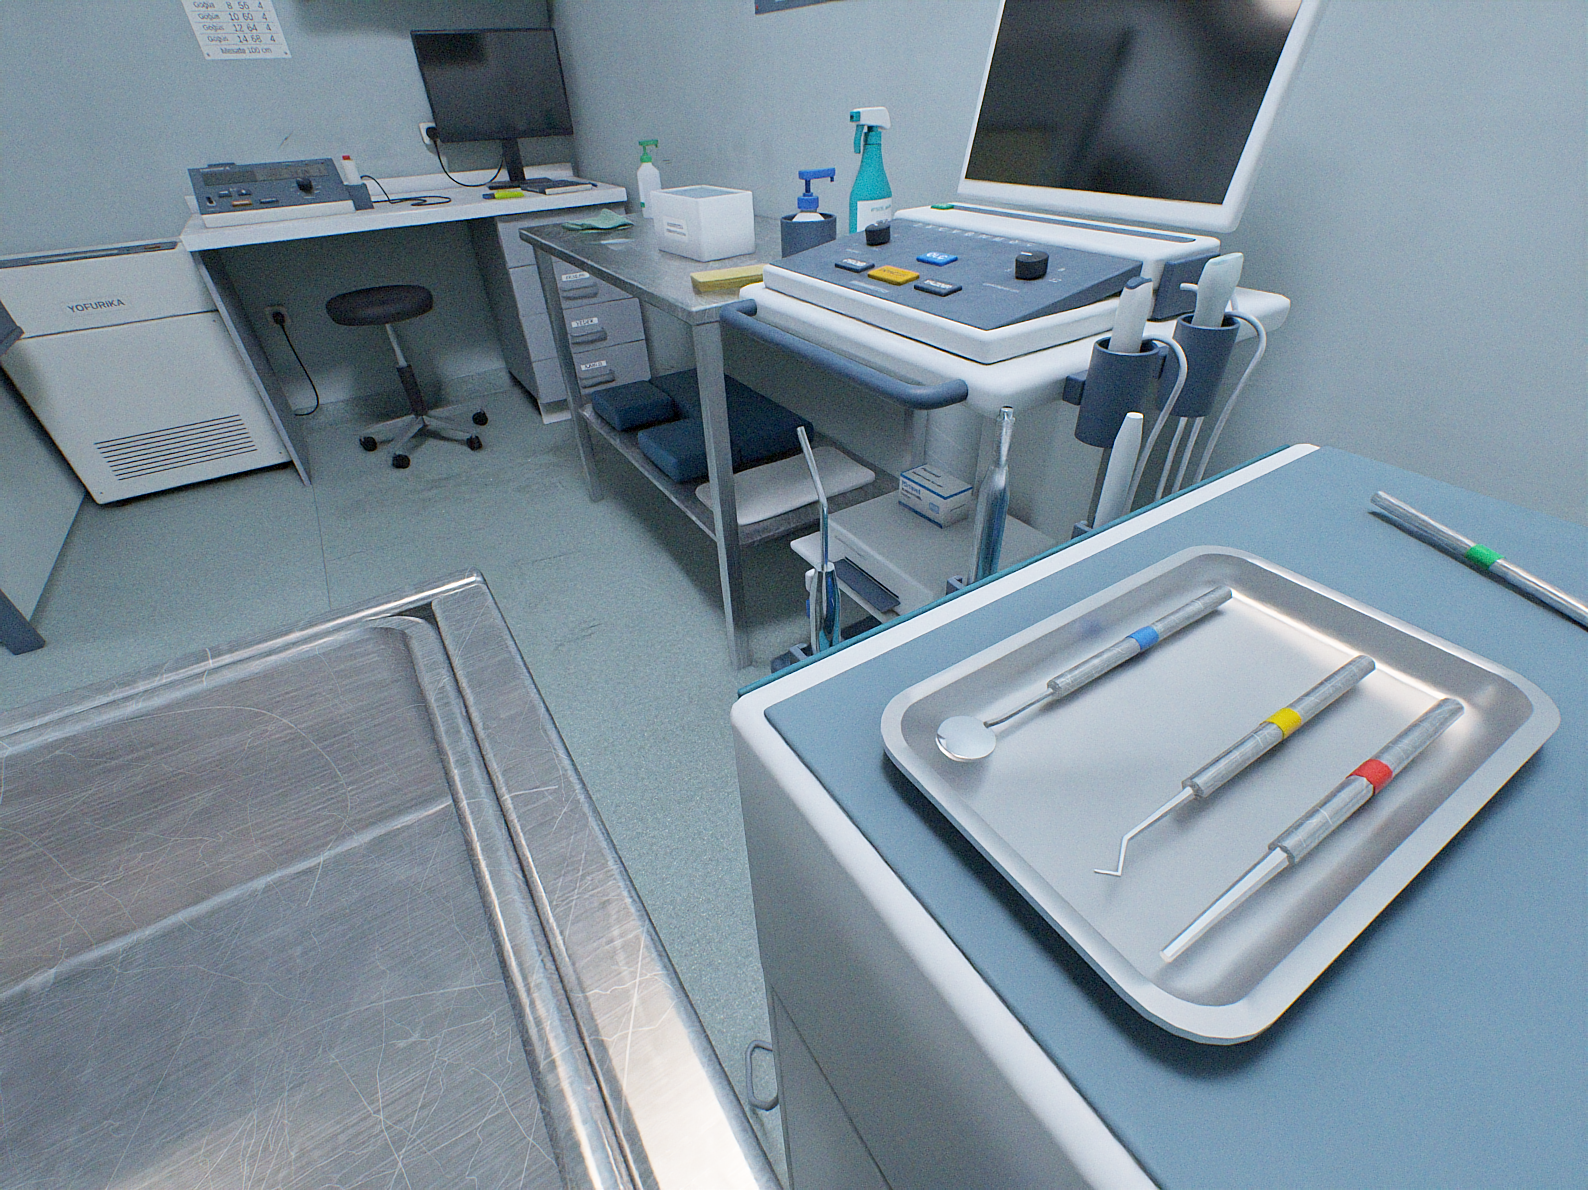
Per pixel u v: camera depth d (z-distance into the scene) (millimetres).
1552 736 265
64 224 2248
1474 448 803
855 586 1032
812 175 1001
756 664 1624
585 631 1748
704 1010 1022
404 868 375
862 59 1387
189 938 348
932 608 358
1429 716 260
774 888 337
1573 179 674
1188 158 769
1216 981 197
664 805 1316
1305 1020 190
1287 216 879
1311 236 865
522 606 1844
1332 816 228
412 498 2366
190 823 337
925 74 1272
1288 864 220
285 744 343
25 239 2220
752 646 1677
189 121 2283
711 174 2024
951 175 1299
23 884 311
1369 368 861
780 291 920
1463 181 737
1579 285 694
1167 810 234
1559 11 647
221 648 330
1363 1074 180
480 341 3050
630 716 1505
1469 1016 189
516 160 2676
